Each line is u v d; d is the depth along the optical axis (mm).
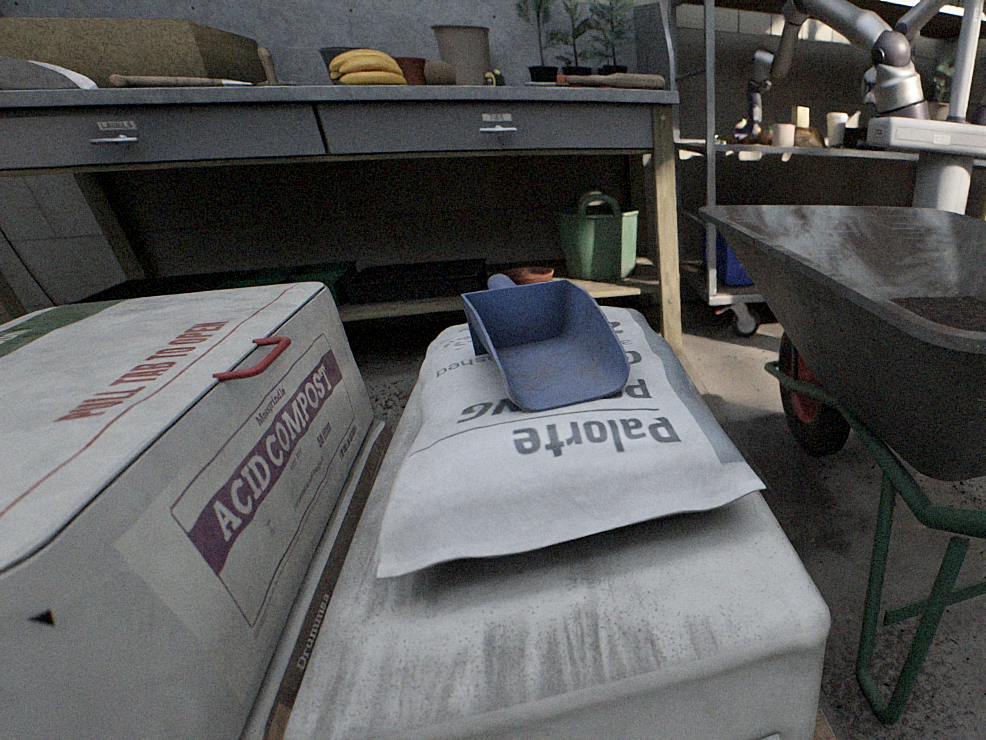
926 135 1509
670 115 1646
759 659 457
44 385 423
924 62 2490
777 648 459
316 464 612
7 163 1126
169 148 1238
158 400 410
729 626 451
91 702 296
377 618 429
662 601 468
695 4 1976
